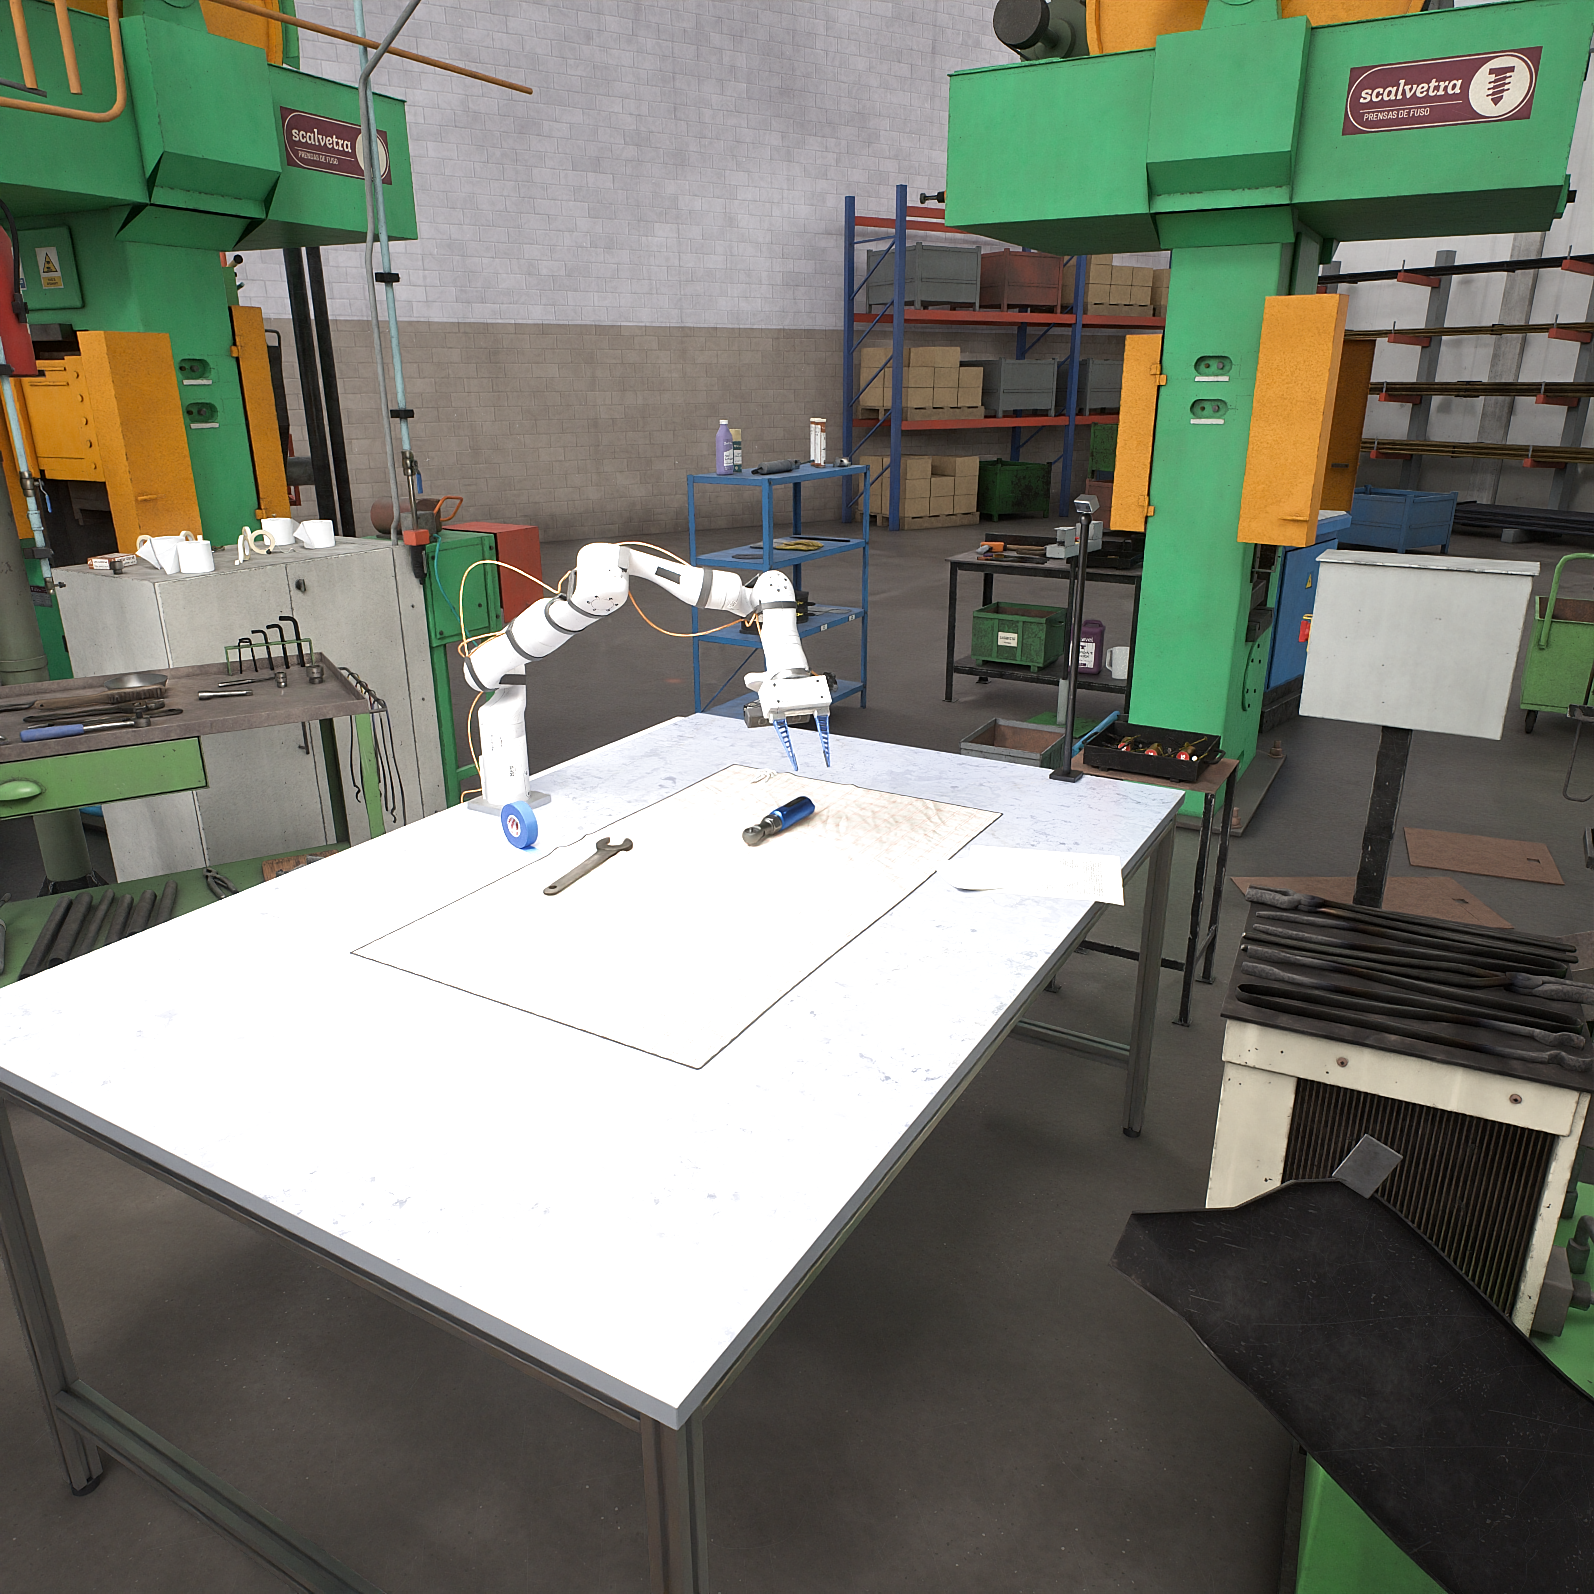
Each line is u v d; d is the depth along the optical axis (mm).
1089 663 6375
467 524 4884
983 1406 2110
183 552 3625
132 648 3639
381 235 3873
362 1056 1587
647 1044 1612
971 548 12629
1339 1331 1233
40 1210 2615
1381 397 13914
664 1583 1157
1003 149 4282
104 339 3777
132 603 3568
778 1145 1401
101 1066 1566
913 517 14737
